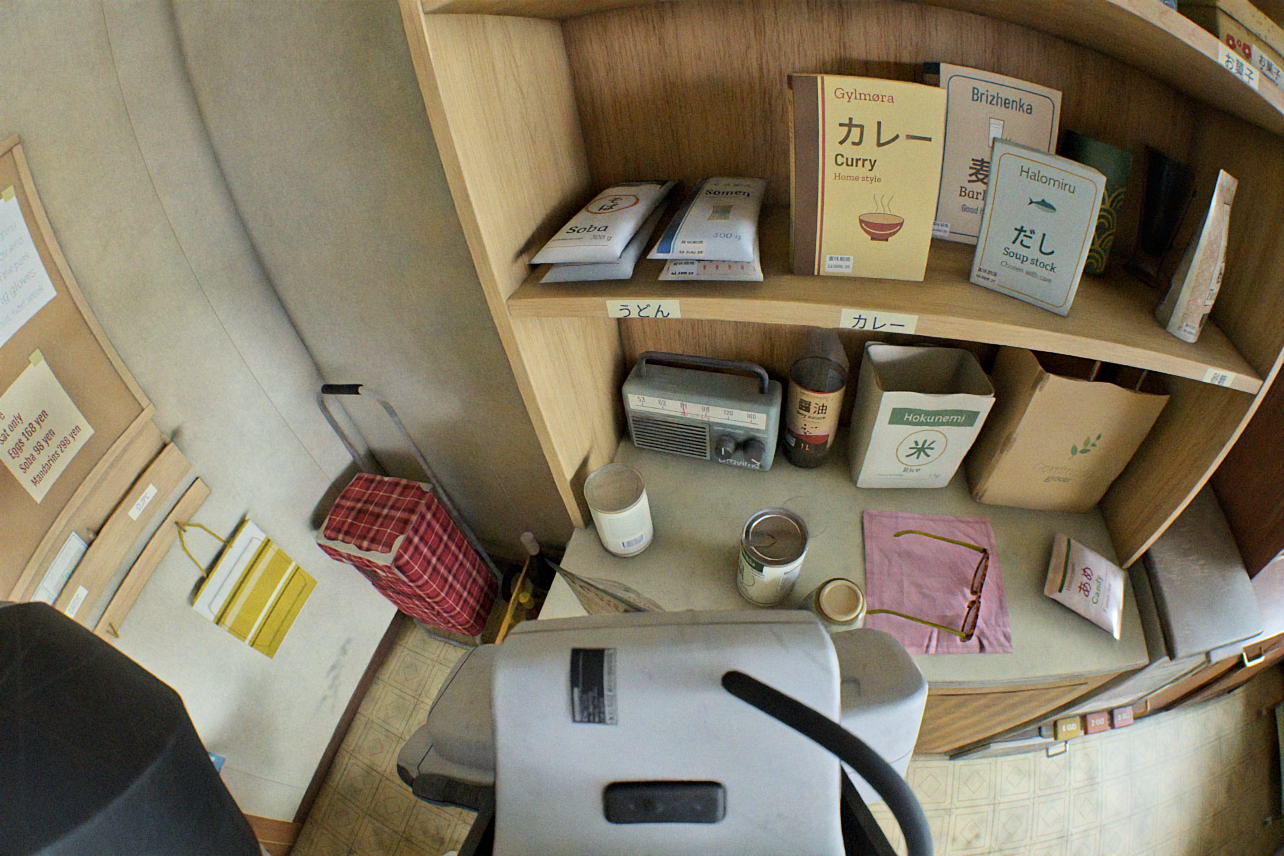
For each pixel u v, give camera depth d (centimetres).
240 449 85.3
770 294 33.3
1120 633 31.3
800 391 56.7
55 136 25.8
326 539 96.9
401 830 86.0
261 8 40.3
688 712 6.4
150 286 58.0
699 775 6.0
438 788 10.9
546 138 42.6
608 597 22.9
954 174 33.5
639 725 6.4
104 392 49.6
